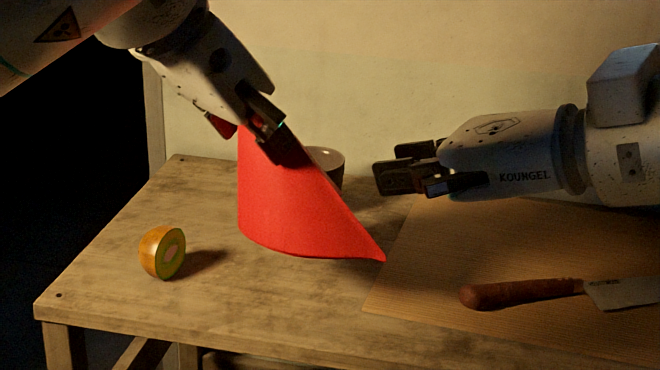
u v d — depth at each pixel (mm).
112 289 930
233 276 958
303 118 1176
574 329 879
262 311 901
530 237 1040
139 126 3252
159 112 1218
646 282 946
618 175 672
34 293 2274
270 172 834
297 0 1110
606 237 1045
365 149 1175
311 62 1141
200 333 872
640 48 712
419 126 1145
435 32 1089
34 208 2676
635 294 927
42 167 2928
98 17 538
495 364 834
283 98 1170
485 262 988
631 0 1023
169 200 1110
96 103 3441
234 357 1346
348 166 1191
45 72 3449
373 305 907
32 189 2786
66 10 520
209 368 1353
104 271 960
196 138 1224
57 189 2791
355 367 848
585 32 1049
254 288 938
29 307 2218
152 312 895
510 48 1077
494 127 757
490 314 898
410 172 778
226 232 1042
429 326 885
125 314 891
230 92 732
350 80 1139
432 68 1109
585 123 681
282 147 810
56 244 2493
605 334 873
